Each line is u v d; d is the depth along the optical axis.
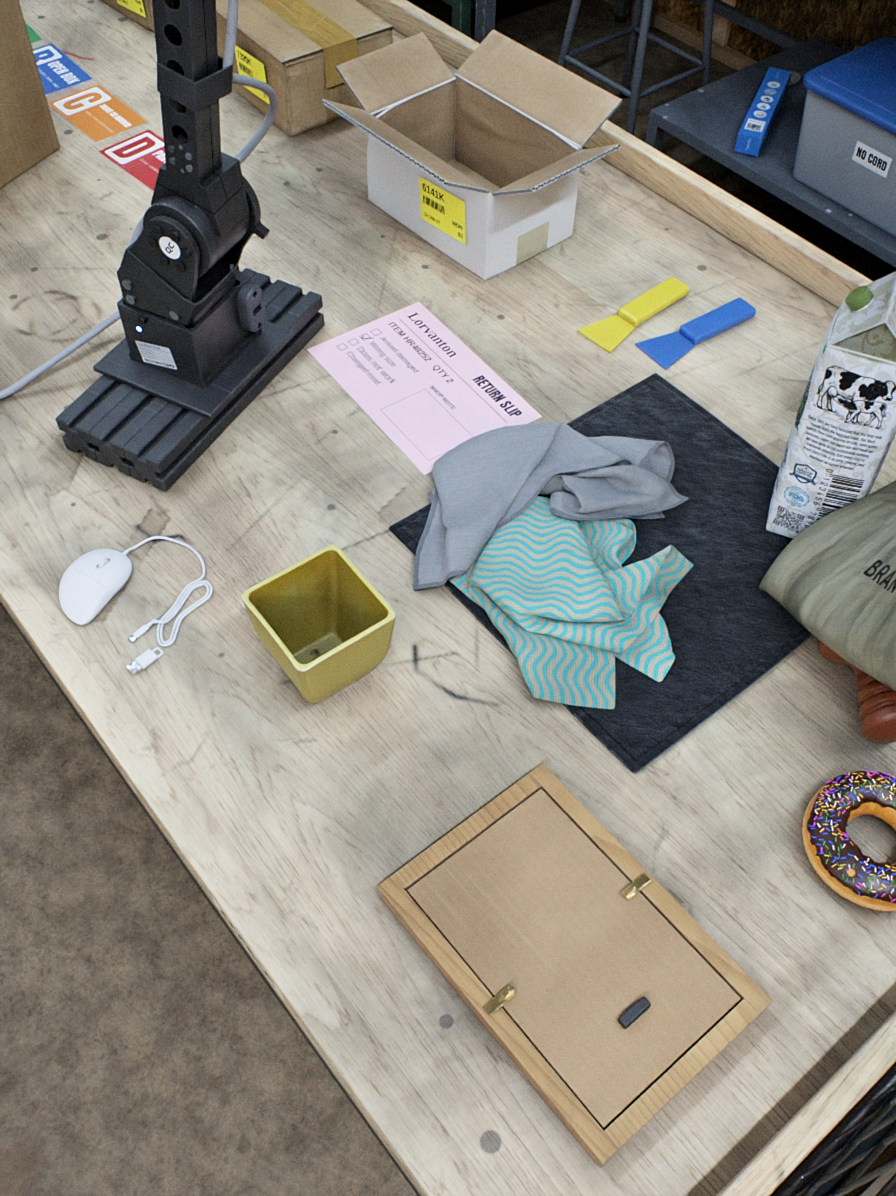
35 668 1.916
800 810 0.826
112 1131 1.468
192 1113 1.484
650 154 1.295
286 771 0.840
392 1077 0.707
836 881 0.768
